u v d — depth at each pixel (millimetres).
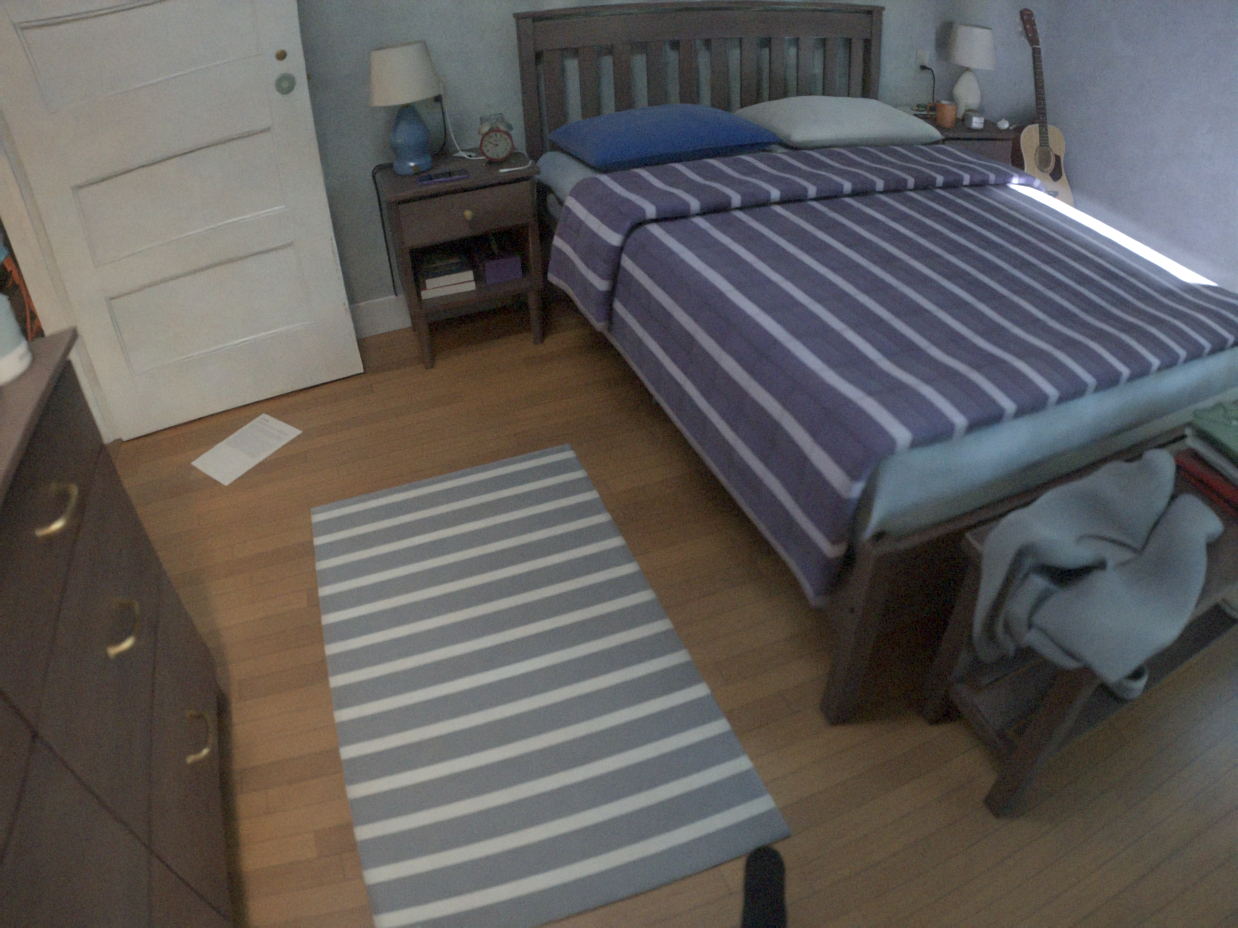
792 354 1295
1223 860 1026
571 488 1951
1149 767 1190
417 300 2304
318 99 2159
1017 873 1078
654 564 1737
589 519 1857
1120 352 1262
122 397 2144
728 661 1511
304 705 1448
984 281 1520
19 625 664
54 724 677
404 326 2703
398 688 1477
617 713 1420
